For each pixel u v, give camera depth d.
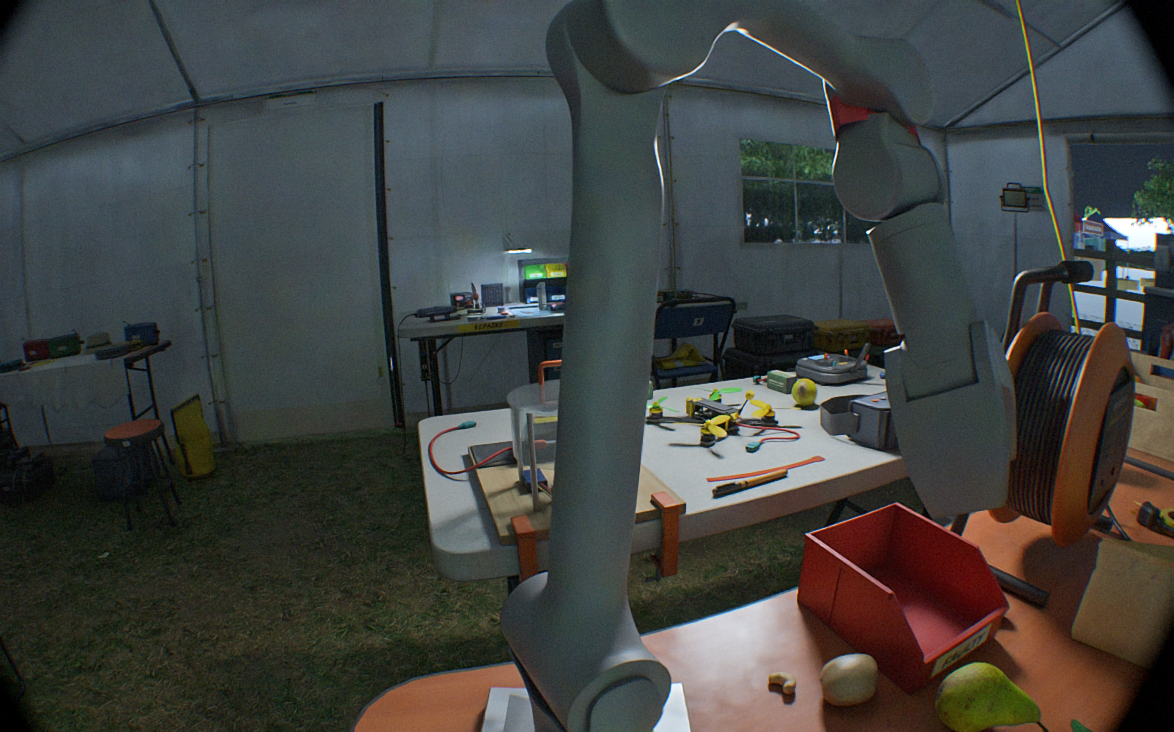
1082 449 0.392
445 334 2.672
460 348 3.520
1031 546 0.527
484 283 3.491
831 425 0.990
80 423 2.841
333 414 3.367
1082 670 0.308
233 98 2.831
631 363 0.277
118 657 1.220
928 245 0.337
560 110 3.420
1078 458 0.394
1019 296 0.502
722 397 1.292
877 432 0.902
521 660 0.322
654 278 0.279
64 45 1.838
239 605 1.632
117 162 2.660
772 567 1.848
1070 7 2.387
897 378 0.359
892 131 0.343
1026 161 3.522
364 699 1.272
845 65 0.324
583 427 0.281
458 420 1.213
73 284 2.691
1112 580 0.321
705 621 0.520
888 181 0.343
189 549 1.960
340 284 3.250
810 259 4.120
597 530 0.286
